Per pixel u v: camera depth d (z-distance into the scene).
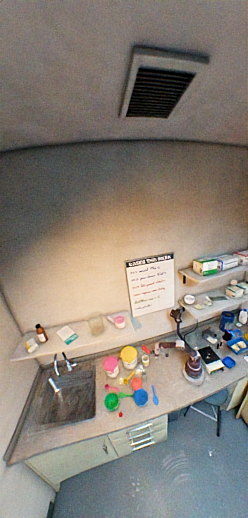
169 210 1.024
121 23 0.293
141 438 0.930
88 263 1.008
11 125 0.528
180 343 0.861
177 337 1.370
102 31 0.299
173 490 0.871
